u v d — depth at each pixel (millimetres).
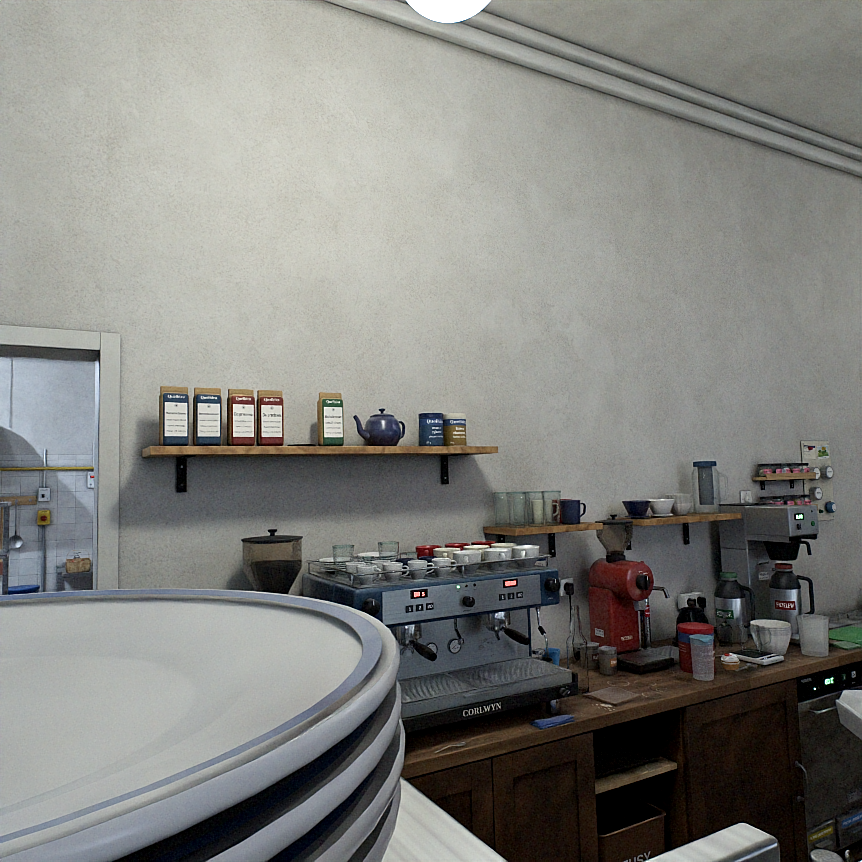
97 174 2197
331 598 2119
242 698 135
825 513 3879
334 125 2615
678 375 3408
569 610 2960
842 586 3910
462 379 2797
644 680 2570
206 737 112
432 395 2723
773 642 2852
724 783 2465
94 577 2181
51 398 6566
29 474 6424
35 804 92
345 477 2517
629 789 2605
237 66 2451
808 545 3069
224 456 2258
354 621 169
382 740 114
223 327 2349
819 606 3794
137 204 2248
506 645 2387
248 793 82
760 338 3742
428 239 2774
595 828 2162
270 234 2457
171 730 128
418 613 2052
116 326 2187
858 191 4335
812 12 2956
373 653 136
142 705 145
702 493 3420
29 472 6426
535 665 2310
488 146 2960
